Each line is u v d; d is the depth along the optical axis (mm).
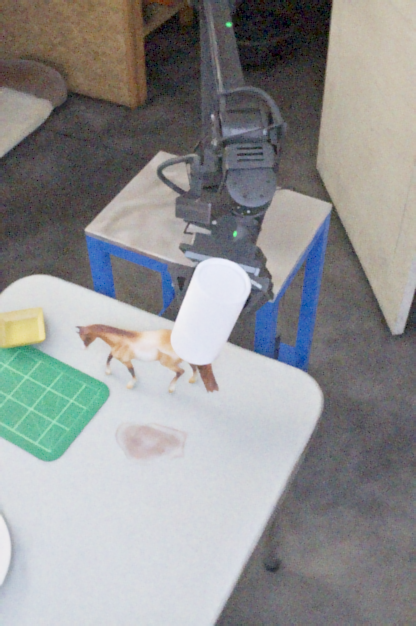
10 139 2962
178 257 1501
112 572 1029
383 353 2265
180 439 1186
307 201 1624
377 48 2060
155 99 3261
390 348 2279
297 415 1218
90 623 974
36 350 1307
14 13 3130
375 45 2071
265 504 1106
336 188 2673
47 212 2722
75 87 3275
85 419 1208
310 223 1574
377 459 2007
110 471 1145
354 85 2307
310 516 1891
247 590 1752
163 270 1530
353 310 2388
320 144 2789
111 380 1266
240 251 862
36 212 2722
